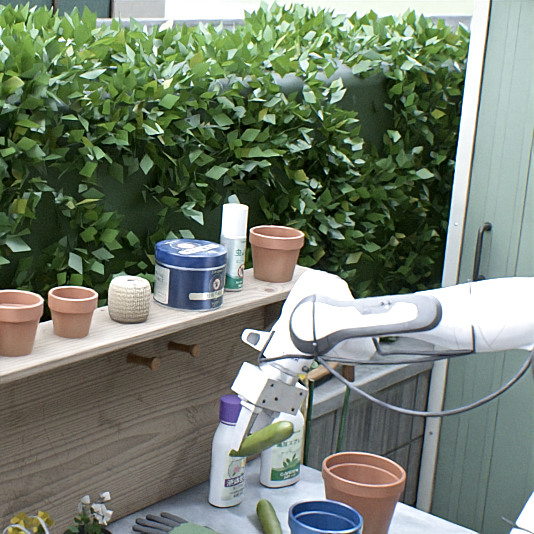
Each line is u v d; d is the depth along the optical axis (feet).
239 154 8.756
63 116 7.419
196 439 8.150
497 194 10.070
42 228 7.720
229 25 37.771
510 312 5.967
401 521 7.872
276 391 6.878
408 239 11.184
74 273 7.846
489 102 10.016
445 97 10.952
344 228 10.064
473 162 10.182
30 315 6.261
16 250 7.306
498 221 10.093
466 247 10.325
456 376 10.546
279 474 8.246
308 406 8.639
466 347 6.179
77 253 8.004
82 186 7.785
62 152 7.484
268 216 9.329
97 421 7.358
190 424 8.067
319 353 6.467
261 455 8.329
